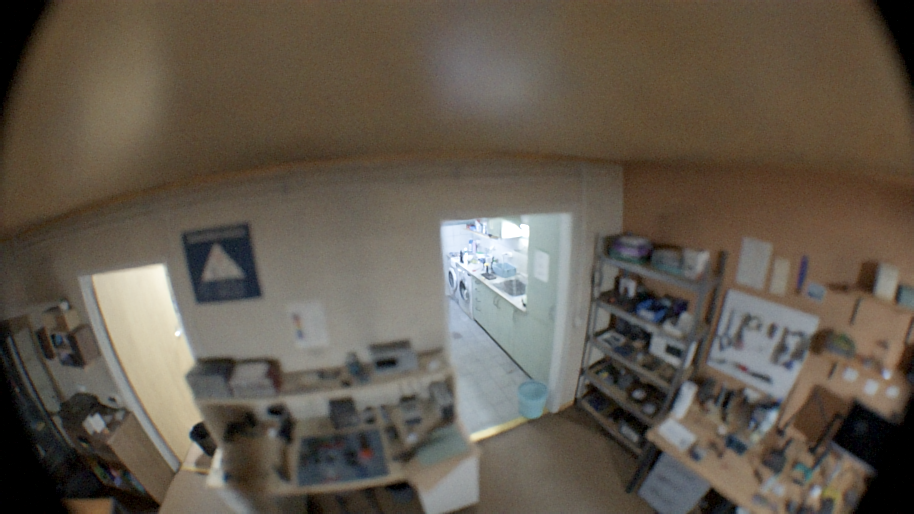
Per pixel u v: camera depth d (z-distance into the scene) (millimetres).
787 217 873
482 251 5234
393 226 1524
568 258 2048
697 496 790
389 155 1428
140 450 774
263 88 325
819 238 670
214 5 120
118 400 807
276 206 1270
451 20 240
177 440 1254
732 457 764
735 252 1246
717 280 1291
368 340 1576
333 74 342
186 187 1038
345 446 1293
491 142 1189
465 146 1302
